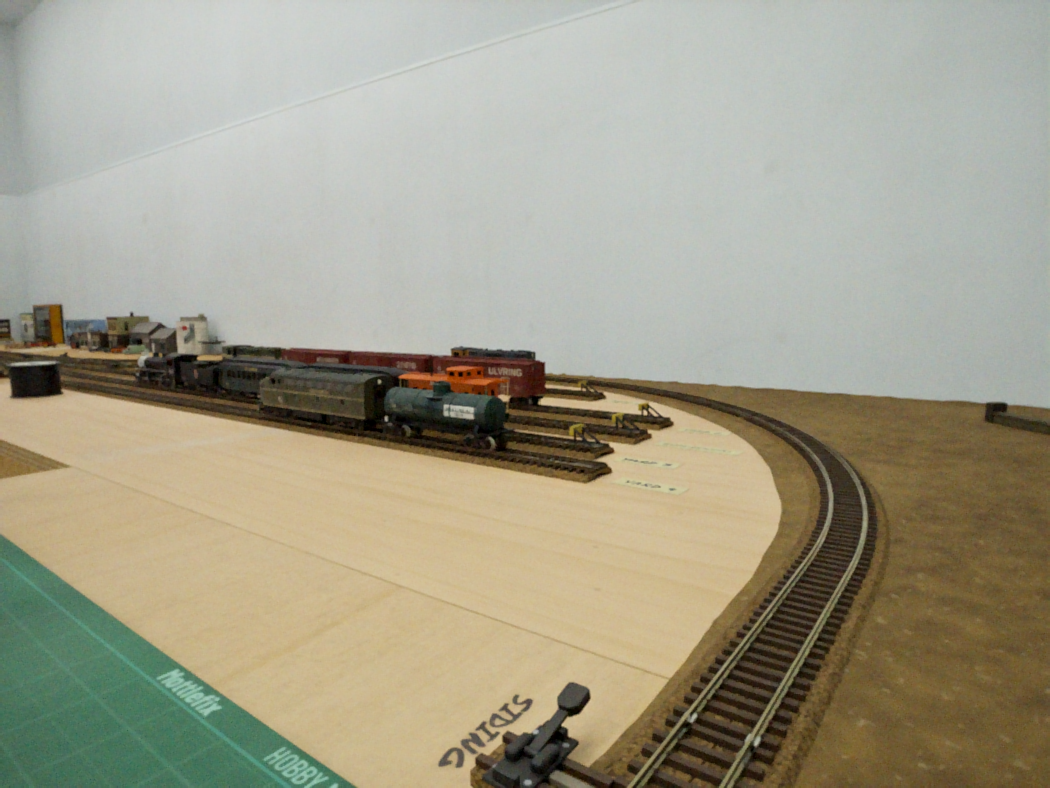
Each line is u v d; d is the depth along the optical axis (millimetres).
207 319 1773
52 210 2348
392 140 1285
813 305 865
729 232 920
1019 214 722
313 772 162
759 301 906
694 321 965
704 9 902
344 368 685
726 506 390
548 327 1118
